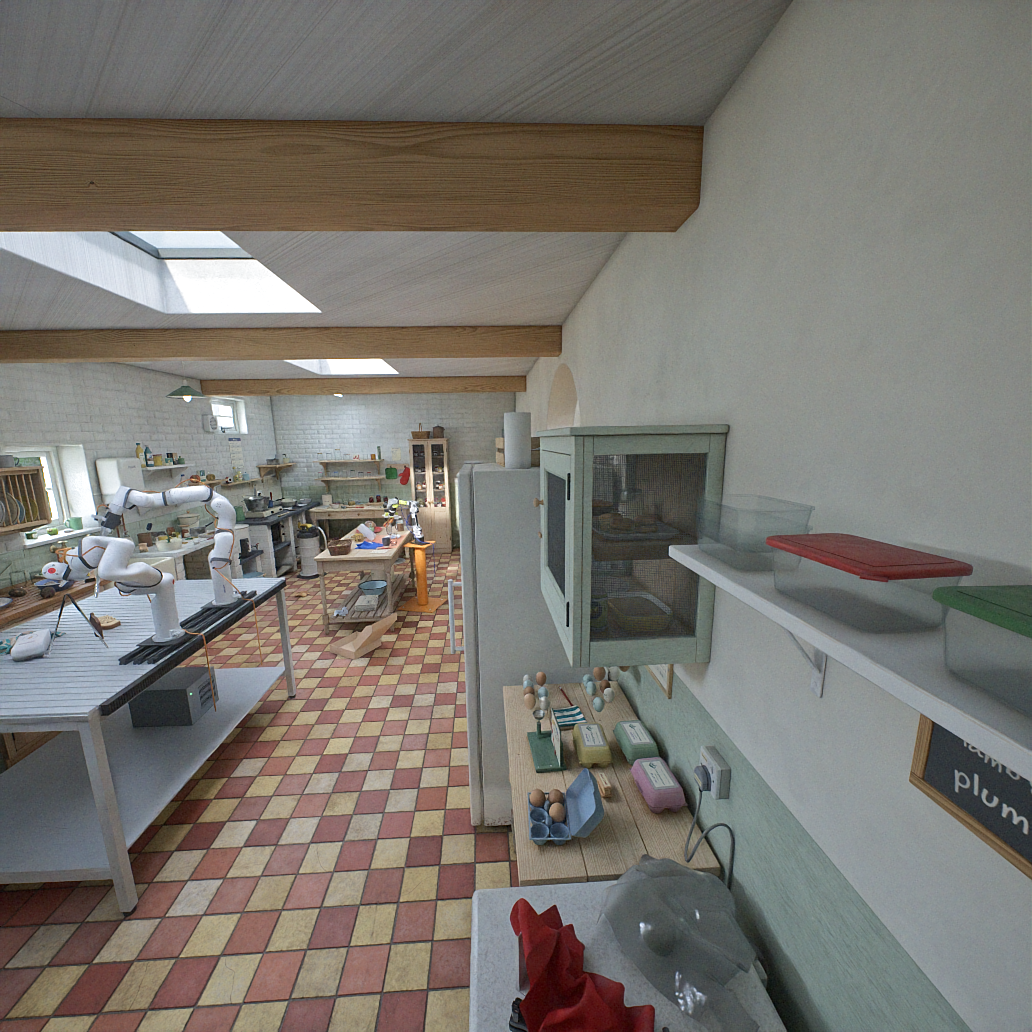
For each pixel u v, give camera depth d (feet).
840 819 2.445
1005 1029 1.668
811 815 2.667
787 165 2.713
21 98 3.237
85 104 3.311
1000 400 1.635
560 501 4.338
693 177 3.746
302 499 24.328
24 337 9.680
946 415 1.828
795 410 2.710
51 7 2.568
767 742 3.074
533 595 6.390
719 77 3.182
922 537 1.944
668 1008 2.627
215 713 9.069
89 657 6.713
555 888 3.346
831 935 2.528
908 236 1.966
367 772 8.461
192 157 3.533
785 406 2.798
